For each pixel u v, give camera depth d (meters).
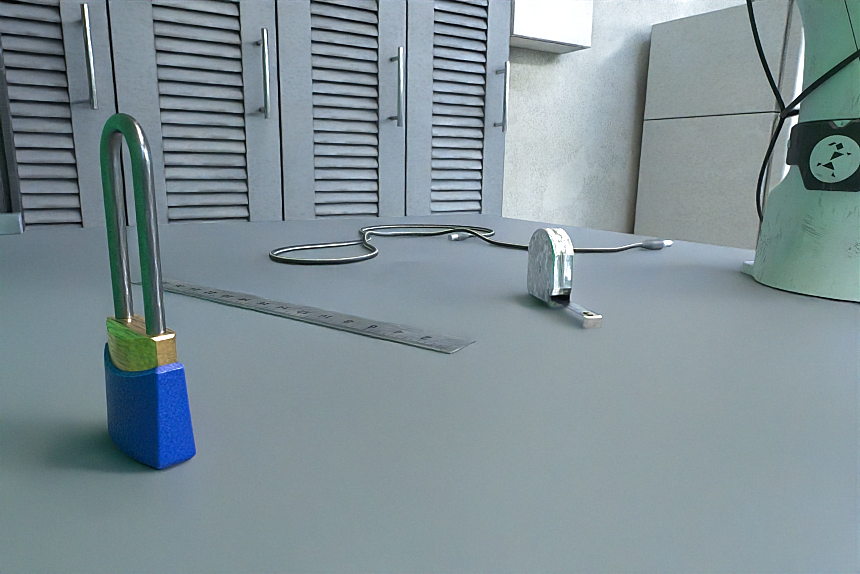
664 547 0.159
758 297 0.474
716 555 0.156
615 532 0.165
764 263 0.534
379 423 0.231
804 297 0.477
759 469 0.201
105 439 0.214
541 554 0.155
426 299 0.446
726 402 0.259
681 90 2.270
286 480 0.189
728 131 2.127
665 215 2.383
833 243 0.471
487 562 0.152
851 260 0.462
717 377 0.290
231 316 0.387
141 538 0.159
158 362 0.188
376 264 0.596
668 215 2.372
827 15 0.466
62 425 0.225
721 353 0.328
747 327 0.383
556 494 0.184
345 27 1.257
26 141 1.003
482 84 1.479
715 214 2.199
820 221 0.478
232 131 1.180
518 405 0.251
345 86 1.288
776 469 0.201
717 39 2.129
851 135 0.454
